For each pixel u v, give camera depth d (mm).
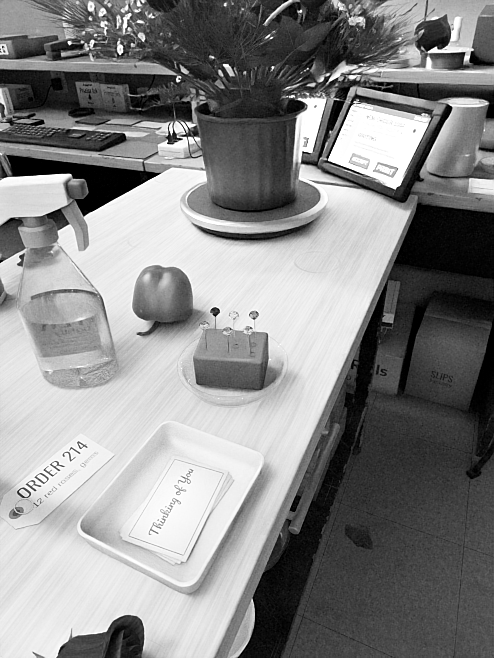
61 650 291
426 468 1353
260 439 473
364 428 1344
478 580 1097
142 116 1713
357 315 644
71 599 354
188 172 1172
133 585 361
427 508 1250
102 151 1351
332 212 938
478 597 1067
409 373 1548
